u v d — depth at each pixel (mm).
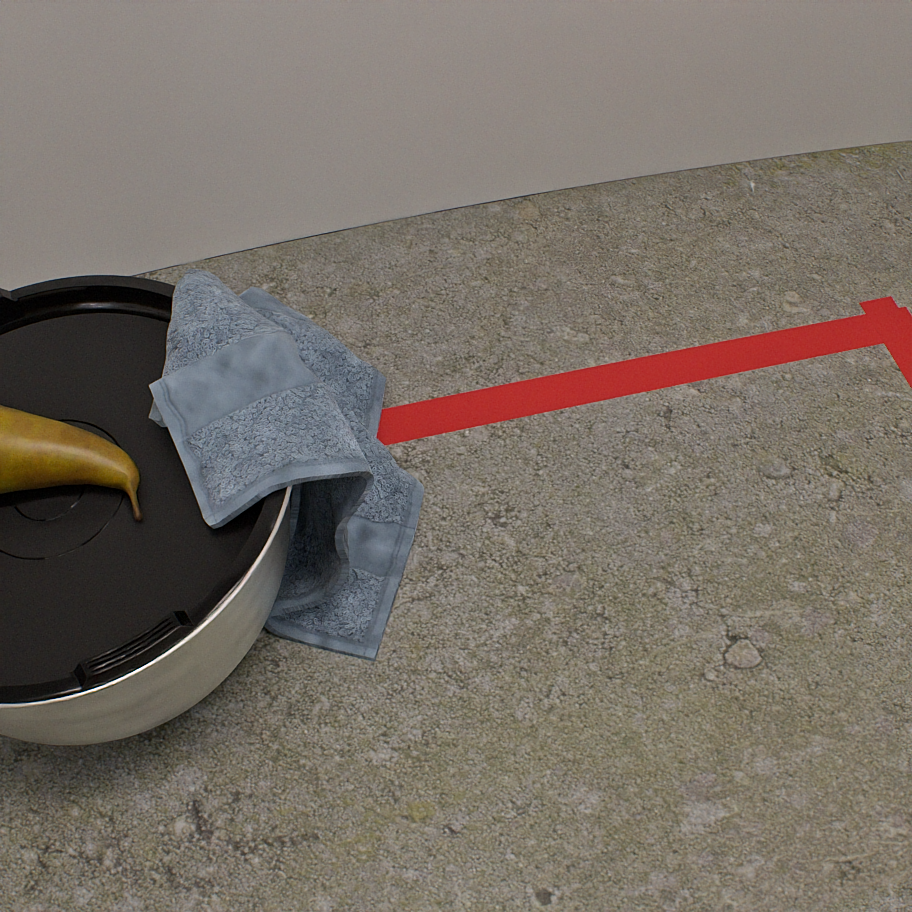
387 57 726
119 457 543
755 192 855
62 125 698
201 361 550
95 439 544
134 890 553
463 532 682
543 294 793
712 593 652
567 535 678
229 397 551
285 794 587
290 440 540
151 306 616
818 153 884
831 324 772
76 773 593
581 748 599
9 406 590
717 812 574
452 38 726
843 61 812
